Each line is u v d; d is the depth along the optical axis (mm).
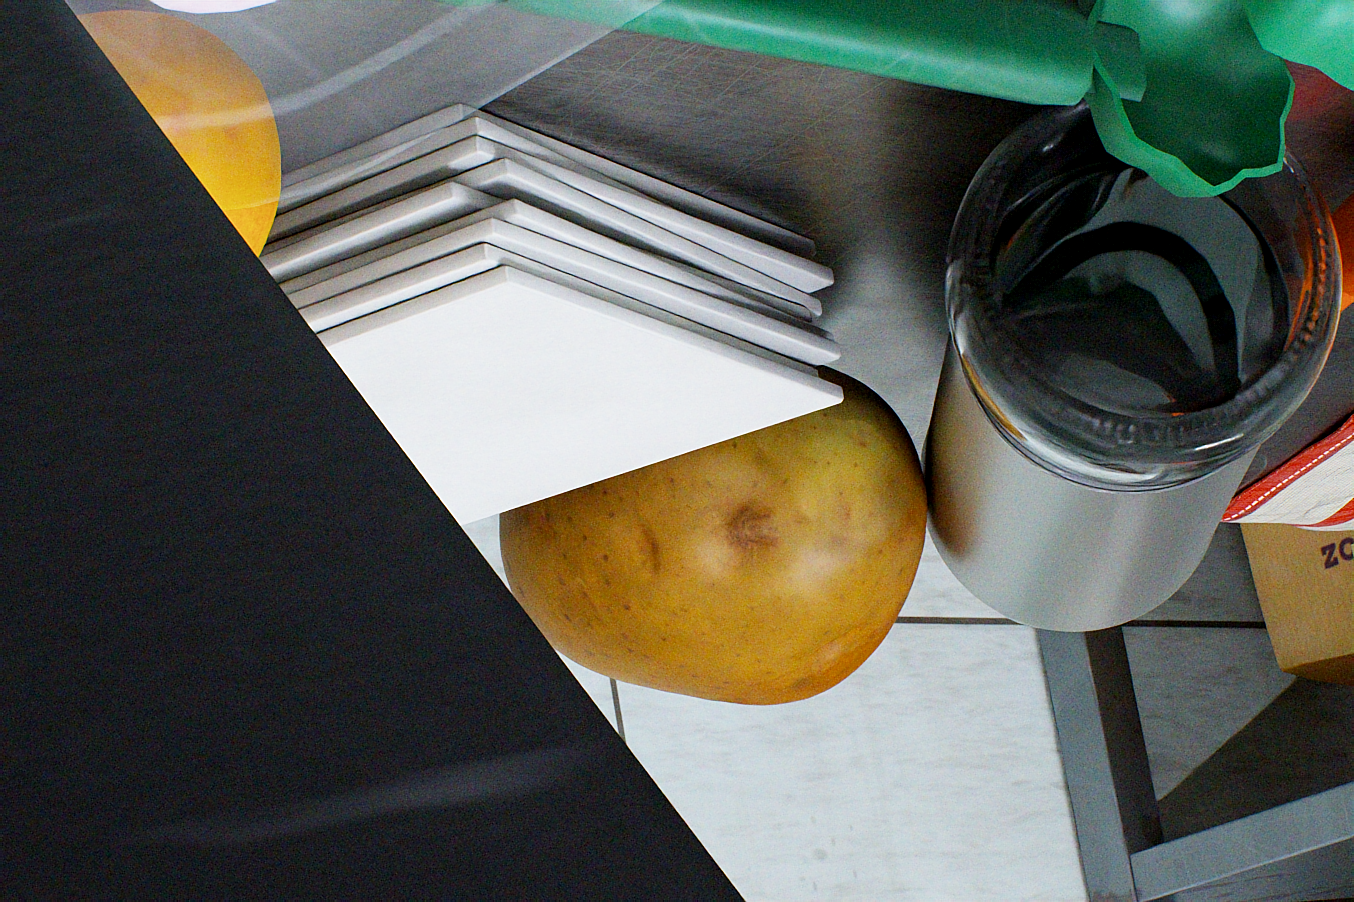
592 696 1523
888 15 515
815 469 698
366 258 583
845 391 714
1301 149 671
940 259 701
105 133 57
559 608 722
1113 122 540
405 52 552
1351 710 1848
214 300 51
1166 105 562
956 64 523
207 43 490
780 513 697
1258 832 1592
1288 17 502
